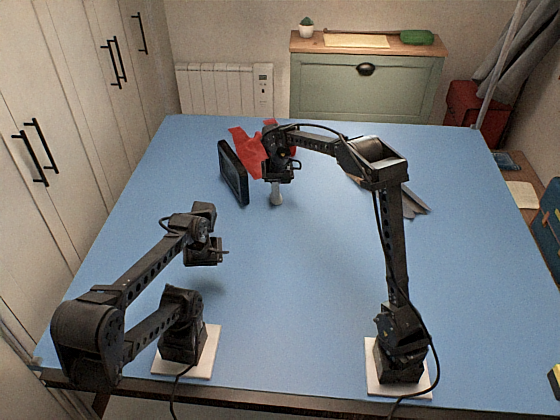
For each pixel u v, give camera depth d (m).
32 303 1.308
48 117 1.346
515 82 1.850
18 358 1.248
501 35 1.989
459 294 1.197
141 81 2.090
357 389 0.997
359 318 1.143
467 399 0.973
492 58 1.957
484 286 1.216
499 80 1.883
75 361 0.597
